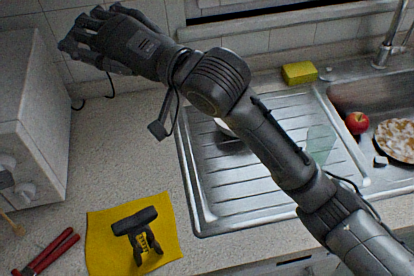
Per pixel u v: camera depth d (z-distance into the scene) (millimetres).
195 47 1060
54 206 856
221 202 852
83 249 783
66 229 801
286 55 1137
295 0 1056
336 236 550
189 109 1062
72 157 952
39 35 884
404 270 437
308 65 1114
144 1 921
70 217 836
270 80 1127
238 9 1038
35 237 805
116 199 864
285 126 1007
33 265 750
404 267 440
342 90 1137
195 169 912
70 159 948
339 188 594
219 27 1001
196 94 461
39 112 785
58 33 936
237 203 851
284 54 1132
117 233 623
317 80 1120
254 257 760
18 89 728
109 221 825
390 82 1158
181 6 953
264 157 549
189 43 1045
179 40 1005
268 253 765
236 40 1073
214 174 907
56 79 957
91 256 772
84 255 774
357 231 527
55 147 847
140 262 741
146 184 889
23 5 864
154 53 513
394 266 449
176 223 817
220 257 762
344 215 578
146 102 1082
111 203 857
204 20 1021
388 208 826
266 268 876
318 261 933
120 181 897
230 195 866
